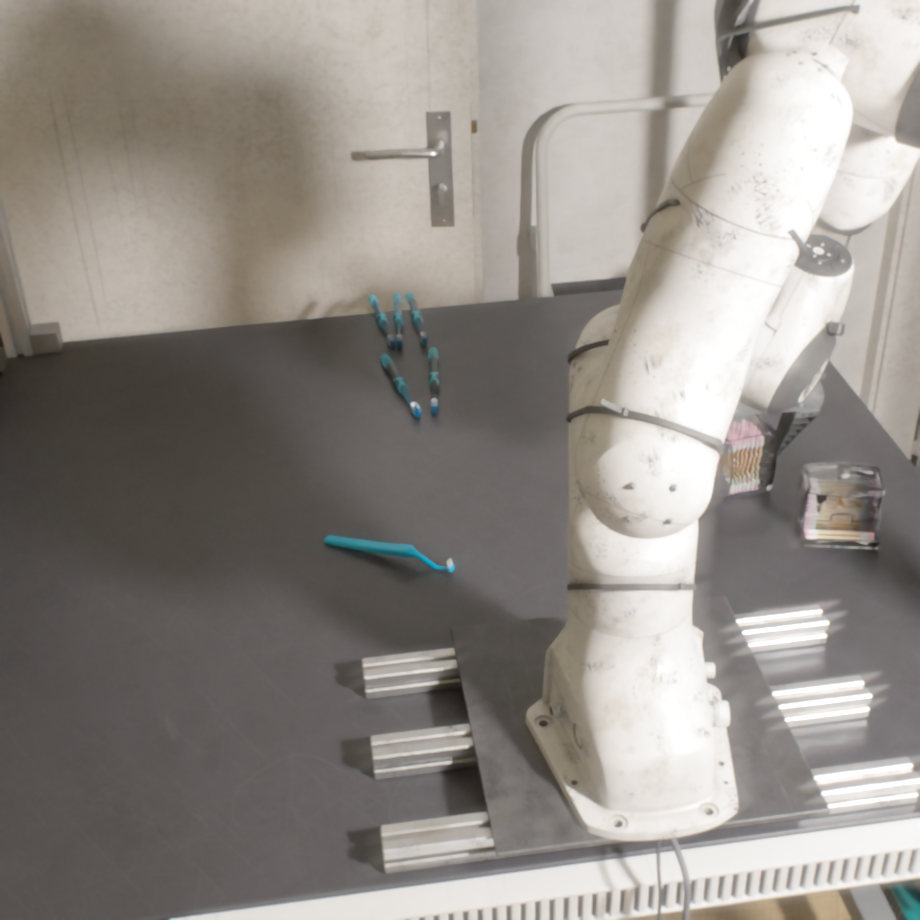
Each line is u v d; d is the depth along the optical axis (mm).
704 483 931
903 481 1578
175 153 2146
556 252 2469
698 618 1321
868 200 1048
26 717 1286
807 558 1456
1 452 1710
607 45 2264
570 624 1136
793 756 1157
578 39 2252
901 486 1569
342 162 2144
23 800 1194
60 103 2106
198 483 1630
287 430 1731
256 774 1210
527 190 2393
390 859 1105
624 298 959
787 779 1135
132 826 1163
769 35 902
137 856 1134
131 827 1162
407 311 2019
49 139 2141
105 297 2299
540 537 1508
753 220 880
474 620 1386
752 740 1175
